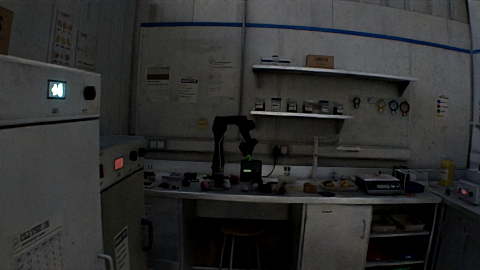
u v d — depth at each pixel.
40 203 0.584
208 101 2.980
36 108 0.563
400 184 2.603
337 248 2.383
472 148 2.925
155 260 2.420
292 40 2.919
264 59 2.763
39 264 0.562
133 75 2.979
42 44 1.519
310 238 2.380
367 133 2.974
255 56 2.938
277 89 2.959
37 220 0.570
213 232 3.085
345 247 2.381
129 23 2.802
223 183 2.683
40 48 1.505
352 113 2.962
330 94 2.952
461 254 1.993
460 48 2.871
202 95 2.977
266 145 2.965
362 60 2.919
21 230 0.511
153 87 2.979
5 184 0.471
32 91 0.544
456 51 2.881
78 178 0.755
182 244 2.438
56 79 0.629
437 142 2.964
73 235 0.721
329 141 2.987
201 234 3.089
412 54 2.900
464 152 2.966
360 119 2.965
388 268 2.548
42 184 0.593
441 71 2.905
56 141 0.647
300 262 2.418
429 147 2.971
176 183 2.602
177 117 2.997
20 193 0.516
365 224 2.323
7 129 0.476
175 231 2.396
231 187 2.557
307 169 2.980
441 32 2.875
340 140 2.818
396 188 2.413
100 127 2.385
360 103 2.952
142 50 2.952
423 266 2.425
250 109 2.978
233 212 3.013
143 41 2.945
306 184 2.681
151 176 2.806
